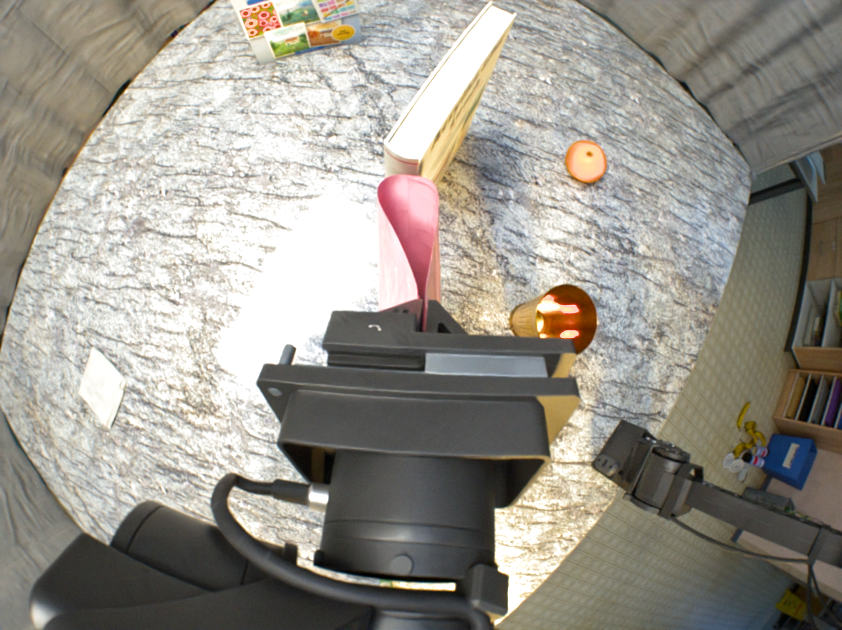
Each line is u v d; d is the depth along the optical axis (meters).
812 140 0.343
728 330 1.464
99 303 0.454
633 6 0.468
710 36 0.380
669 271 0.539
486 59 0.247
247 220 0.481
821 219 1.367
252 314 0.481
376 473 0.094
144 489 0.455
